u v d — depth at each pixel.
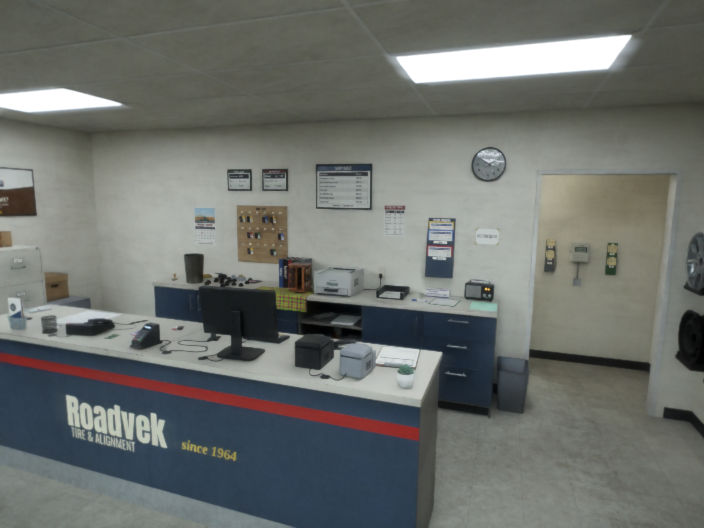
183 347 2.512
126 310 5.564
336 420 2.071
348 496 2.105
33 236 4.806
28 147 4.702
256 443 2.242
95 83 3.071
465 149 3.982
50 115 4.295
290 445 2.176
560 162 3.744
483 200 3.988
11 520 2.439
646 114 3.500
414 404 1.902
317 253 4.596
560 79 2.818
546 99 3.353
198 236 5.057
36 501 2.595
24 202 4.682
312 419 2.113
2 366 2.820
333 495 2.132
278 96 3.384
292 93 3.284
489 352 3.596
